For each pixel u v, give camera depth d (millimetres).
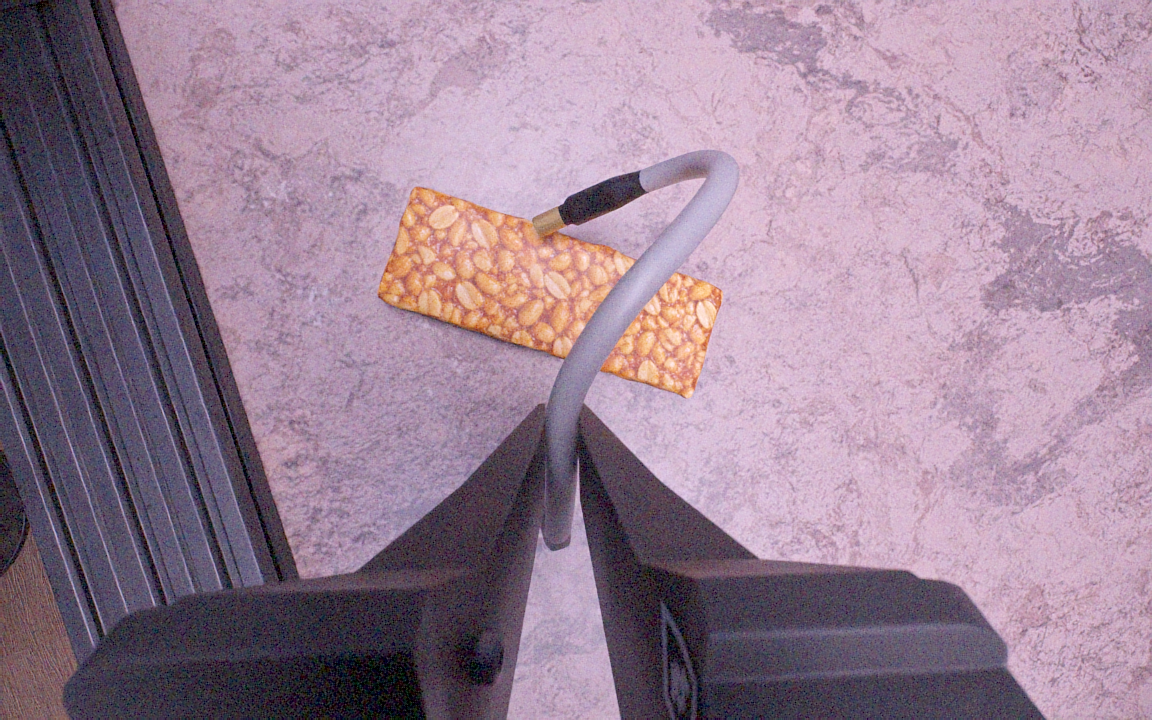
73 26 165
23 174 167
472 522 79
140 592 169
